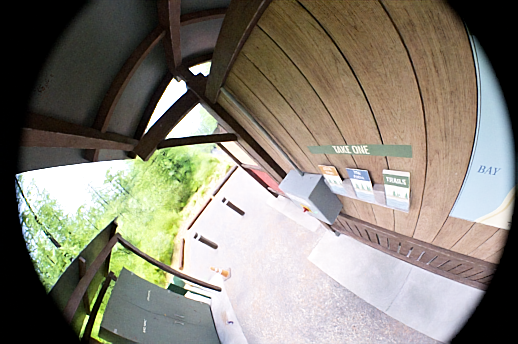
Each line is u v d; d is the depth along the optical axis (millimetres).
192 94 794
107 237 1210
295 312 1261
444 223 258
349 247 1477
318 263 1617
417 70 120
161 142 757
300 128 555
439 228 292
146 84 617
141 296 1156
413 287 602
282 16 200
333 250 1607
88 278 450
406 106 194
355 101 292
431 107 143
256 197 4018
